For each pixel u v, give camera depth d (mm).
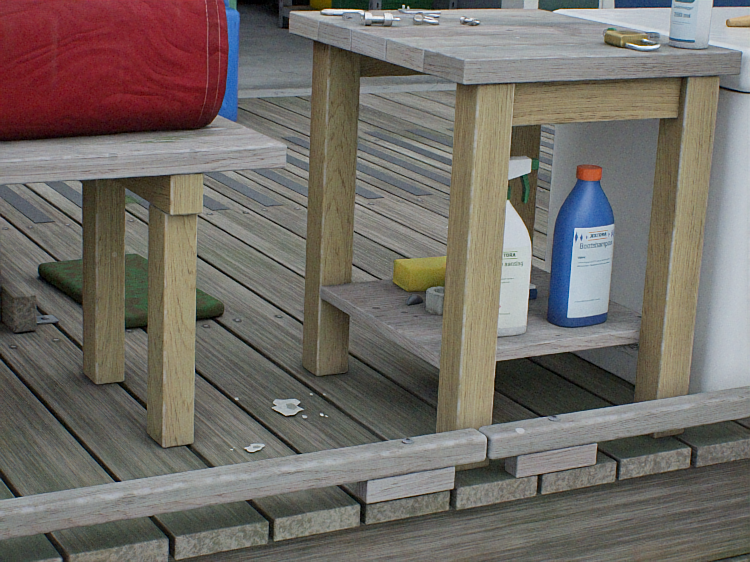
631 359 2752
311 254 2699
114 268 2596
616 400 2681
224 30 2340
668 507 2564
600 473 2407
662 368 2483
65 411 2515
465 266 2266
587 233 2476
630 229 2723
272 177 4248
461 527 2376
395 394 2658
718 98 2498
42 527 1990
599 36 2483
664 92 2367
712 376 2580
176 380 2362
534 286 2653
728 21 2695
